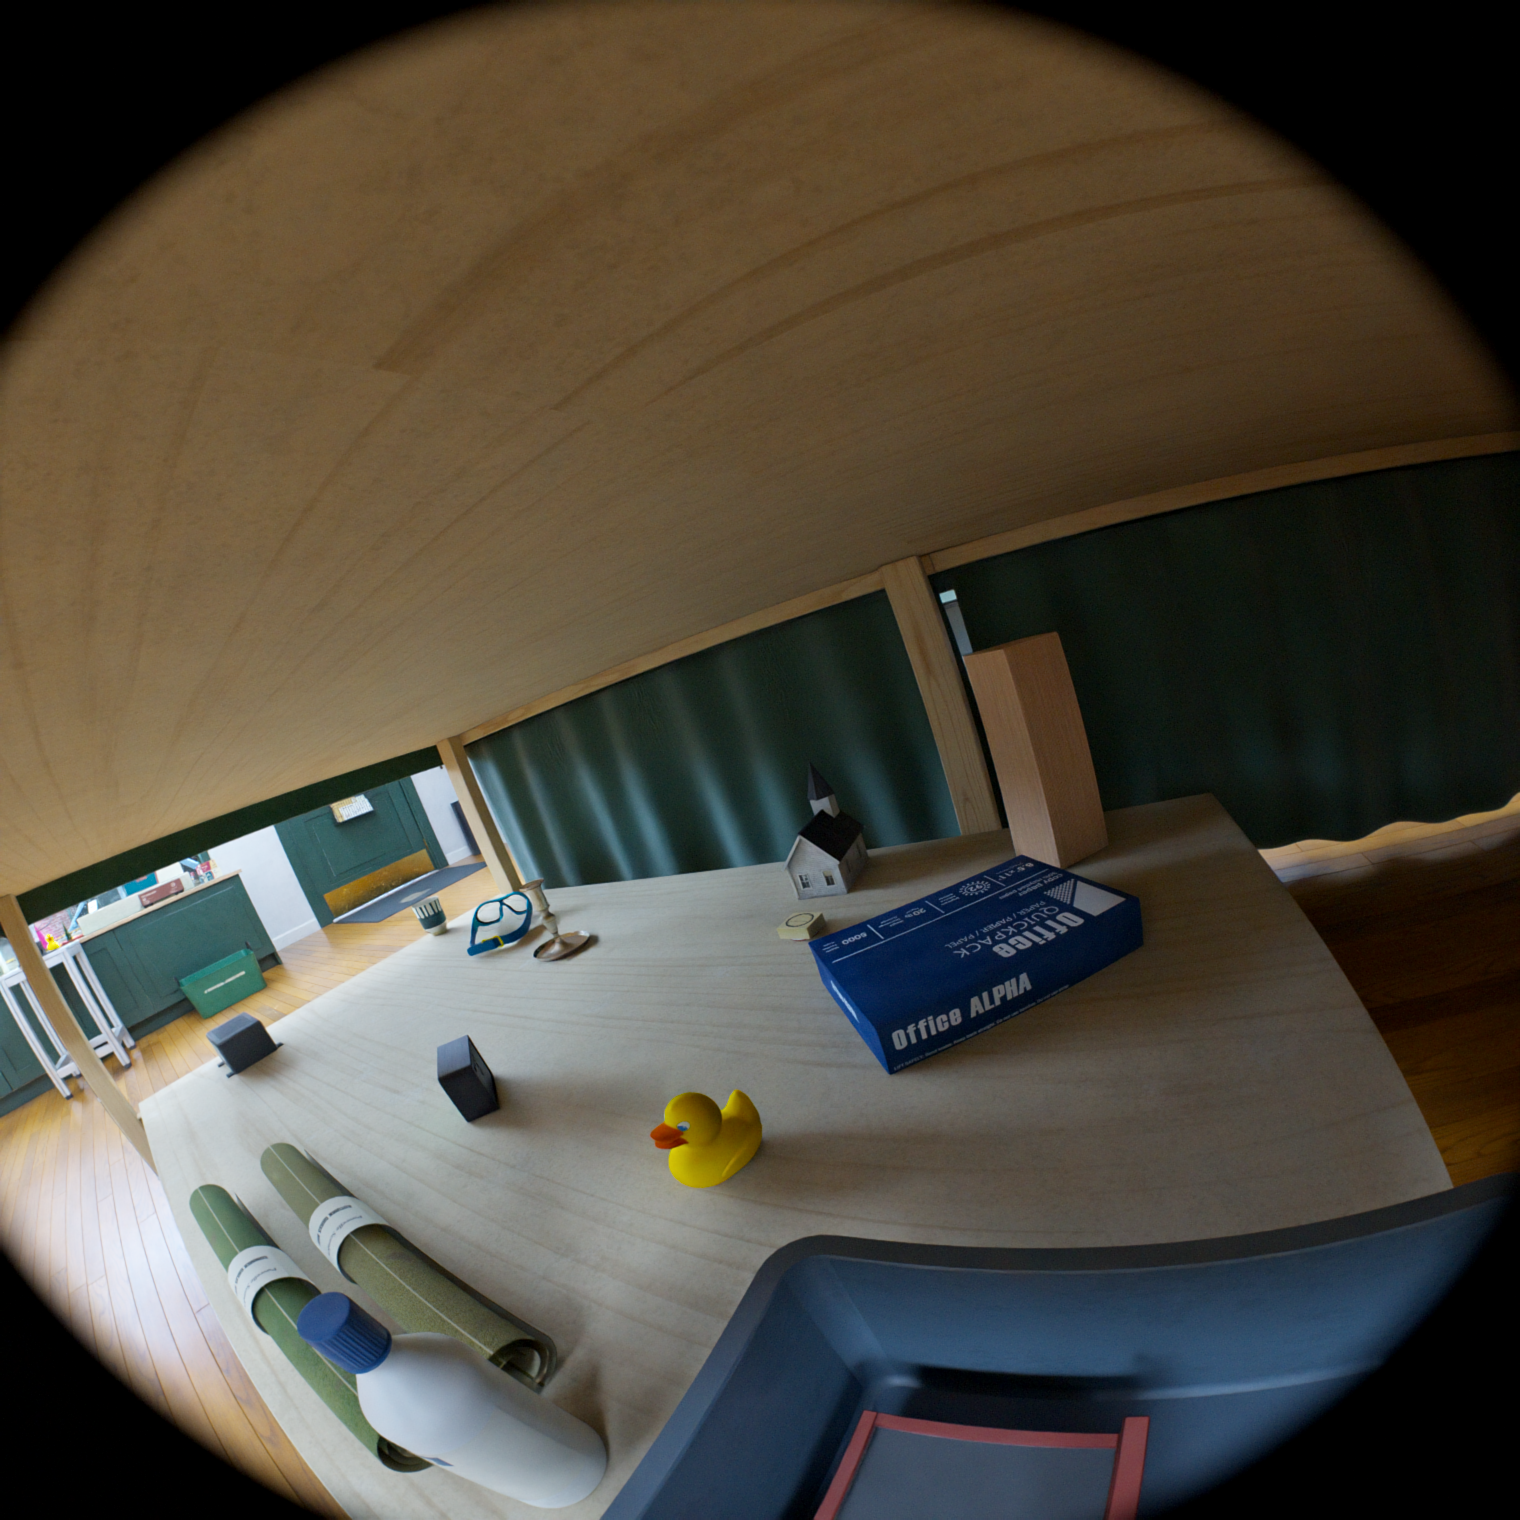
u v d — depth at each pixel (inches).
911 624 37.42
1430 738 24.96
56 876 27.85
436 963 46.92
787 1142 17.18
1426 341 6.28
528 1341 10.00
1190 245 4.88
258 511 6.63
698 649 47.09
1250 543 28.58
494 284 4.41
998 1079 16.85
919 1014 18.78
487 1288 12.74
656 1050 25.20
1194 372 10.26
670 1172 17.05
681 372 7.69
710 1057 23.52
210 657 10.88
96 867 32.23
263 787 38.34
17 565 3.93
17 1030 51.87
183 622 8.52
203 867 94.12
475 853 173.11
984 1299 6.39
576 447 9.23
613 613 26.71
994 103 2.66
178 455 4.45
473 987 39.04
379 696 24.93
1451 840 25.05
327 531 8.38
